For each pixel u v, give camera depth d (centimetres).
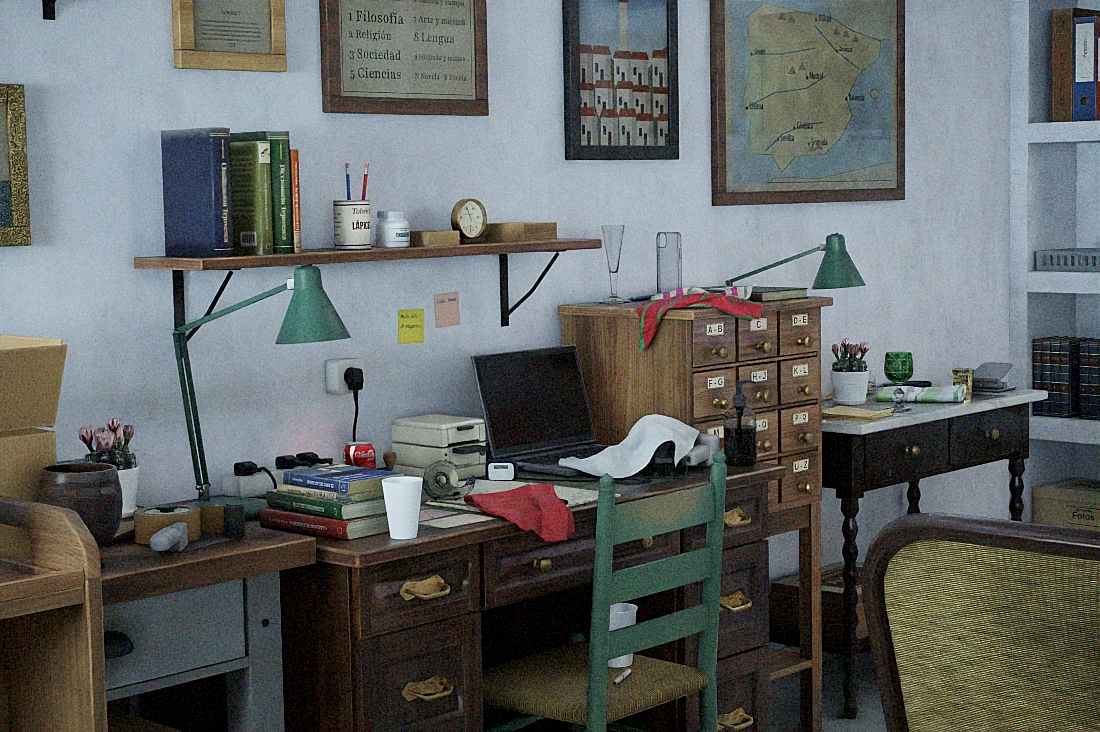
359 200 372.1
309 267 334.6
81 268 345.6
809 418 447.6
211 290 367.2
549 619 400.9
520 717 367.1
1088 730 174.7
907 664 186.9
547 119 434.3
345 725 315.7
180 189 349.7
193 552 299.4
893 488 549.3
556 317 439.9
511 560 338.6
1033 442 595.5
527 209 430.9
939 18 554.6
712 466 347.8
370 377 398.5
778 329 437.7
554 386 414.2
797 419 443.8
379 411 400.9
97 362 349.1
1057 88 576.3
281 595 325.1
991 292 584.4
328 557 312.0
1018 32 582.6
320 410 388.9
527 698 338.7
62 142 341.3
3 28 331.5
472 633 331.5
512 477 374.8
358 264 394.5
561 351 418.4
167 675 296.5
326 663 317.9
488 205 421.7
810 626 454.4
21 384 282.8
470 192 417.4
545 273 416.6
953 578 178.7
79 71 343.1
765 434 435.1
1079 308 610.6
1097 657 170.8
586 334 433.7
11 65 333.0
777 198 496.5
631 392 425.4
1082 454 614.1
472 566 330.6
